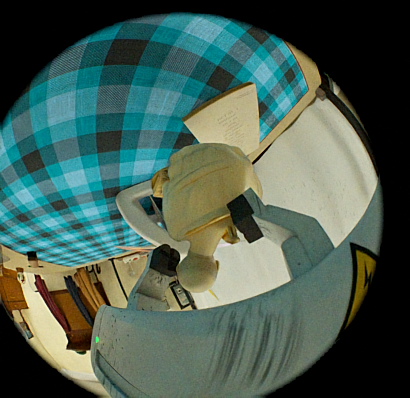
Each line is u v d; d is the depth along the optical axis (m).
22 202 0.087
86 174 0.151
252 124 0.171
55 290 0.840
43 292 0.585
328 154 0.136
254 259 0.438
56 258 0.372
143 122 0.125
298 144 0.210
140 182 0.238
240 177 0.067
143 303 0.057
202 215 0.063
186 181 0.068
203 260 0.064
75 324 0.736
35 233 0.166
